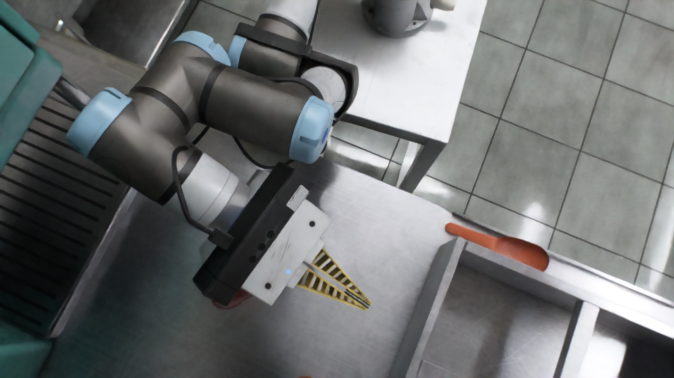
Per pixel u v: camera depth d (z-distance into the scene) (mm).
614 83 1738
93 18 1564
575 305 608
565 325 687
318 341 686
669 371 673
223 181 433
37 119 731
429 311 589
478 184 1648
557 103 1719
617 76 1745
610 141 1687
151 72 437
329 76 590
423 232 723
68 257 683
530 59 1758
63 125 729
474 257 622
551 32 1784
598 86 1735
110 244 716
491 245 709
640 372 673
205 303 698
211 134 757
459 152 1674
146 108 411
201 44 461
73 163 715
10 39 407
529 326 686
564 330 685
